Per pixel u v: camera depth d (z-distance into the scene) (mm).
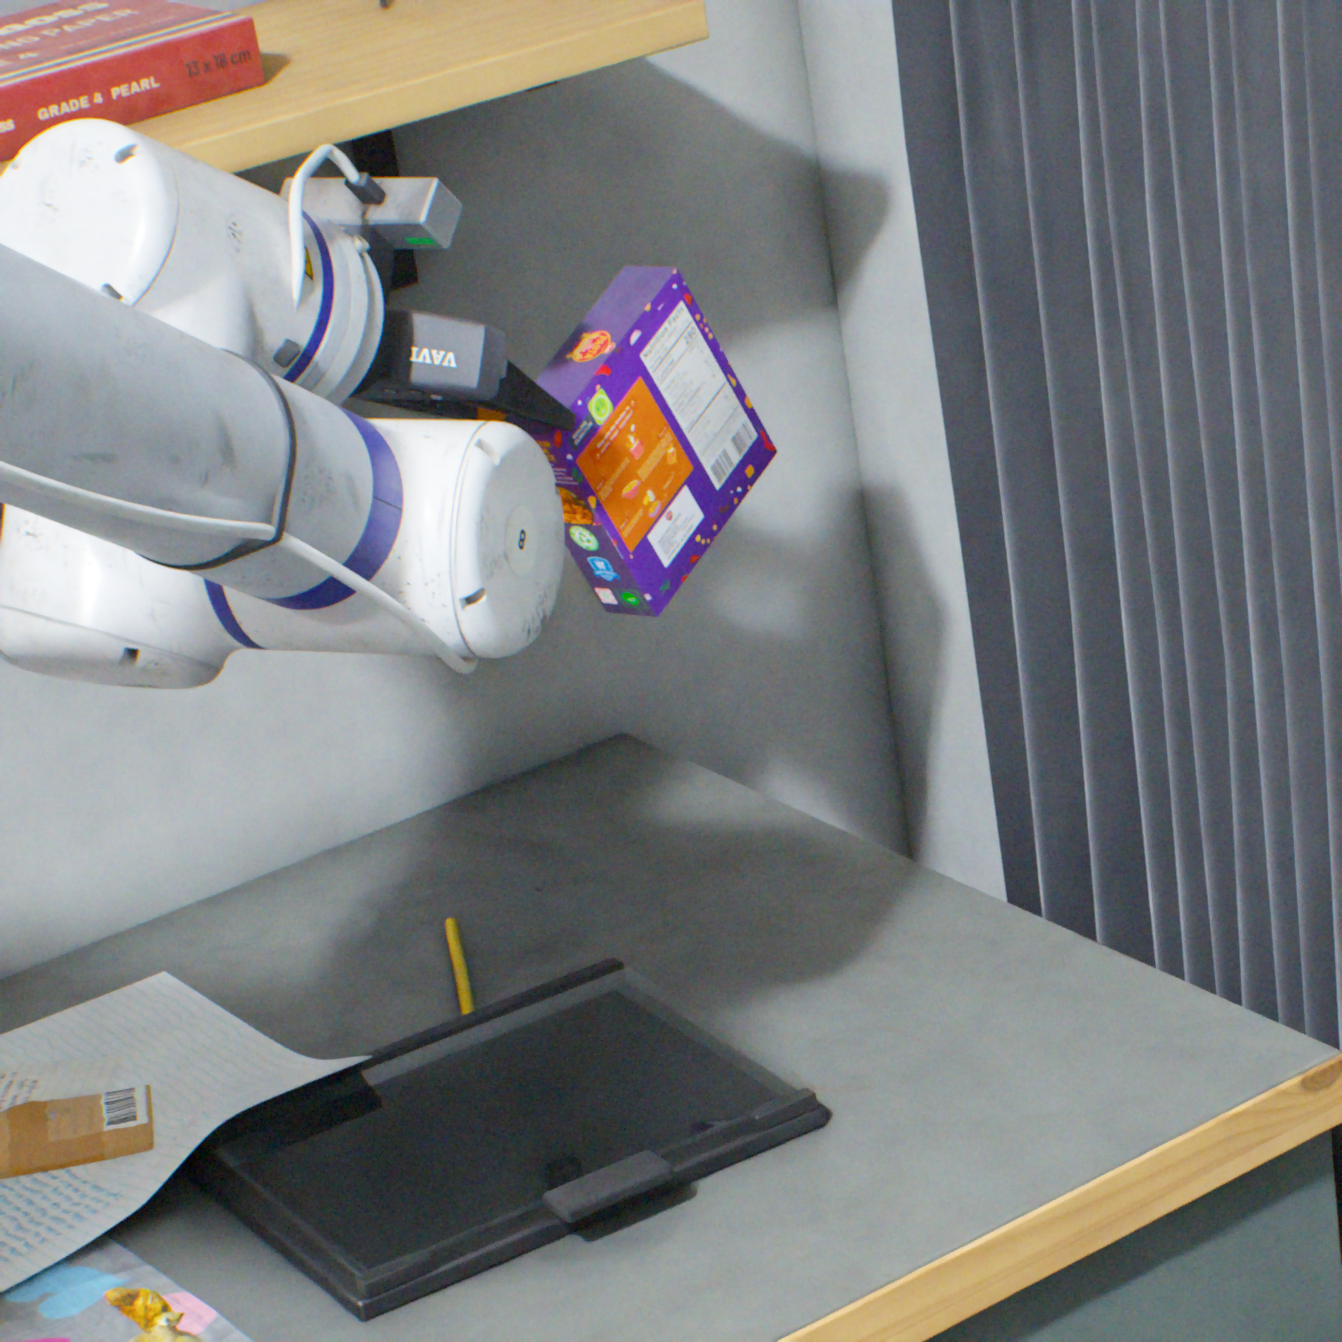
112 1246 1930
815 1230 1880
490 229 2279
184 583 1692
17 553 1712
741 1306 1825
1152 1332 1976
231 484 1522
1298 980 2209
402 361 1876
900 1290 1834
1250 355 2032
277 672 2275
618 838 2301
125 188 1692
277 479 1548
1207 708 2177
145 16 1979
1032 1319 1918
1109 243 2087
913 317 2395
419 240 1877
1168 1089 1969
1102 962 2100
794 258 2424
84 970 2213
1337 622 2062
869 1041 2046
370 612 1669
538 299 2314
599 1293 1847
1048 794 2331
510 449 1674
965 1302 1863
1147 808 2255
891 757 2593
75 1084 2084
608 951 2170
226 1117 1959
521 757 2403
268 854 2307
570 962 2162
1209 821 2214
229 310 1733
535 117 2277
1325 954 2181
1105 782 2282
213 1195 1963
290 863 2319
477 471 1653
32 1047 2130
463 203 2263
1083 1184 1897
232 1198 1941
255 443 1530
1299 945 2197
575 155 2301
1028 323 2186
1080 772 2320
